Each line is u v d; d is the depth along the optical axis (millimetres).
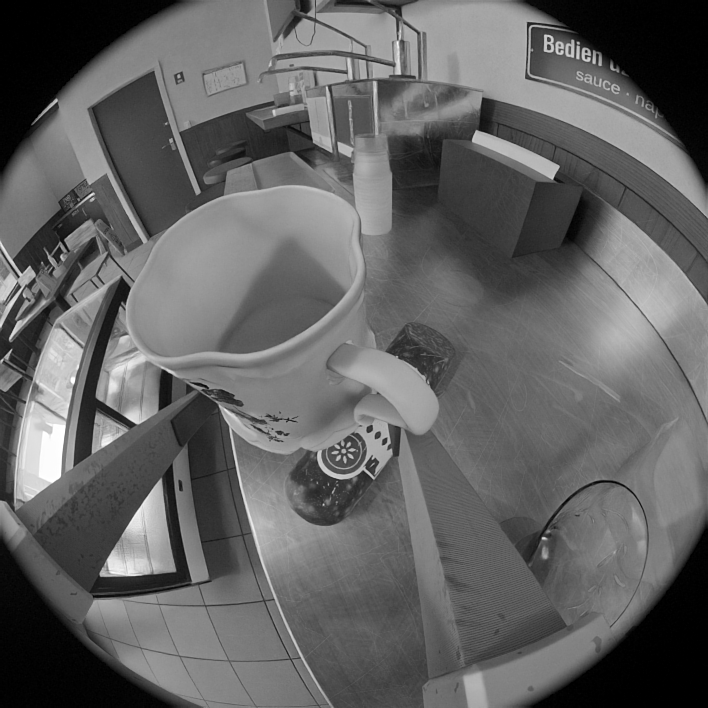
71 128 909
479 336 226
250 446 186
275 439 101
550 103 208
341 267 93
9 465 903
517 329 227
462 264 284
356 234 62
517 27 126
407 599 119
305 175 497
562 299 246
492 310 242
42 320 2009
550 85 181
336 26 499
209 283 95
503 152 255
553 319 230
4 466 853
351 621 112
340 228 77
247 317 133
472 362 211
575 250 303
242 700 366
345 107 355
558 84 165
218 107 1723
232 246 92
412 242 313
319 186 444
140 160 1800
